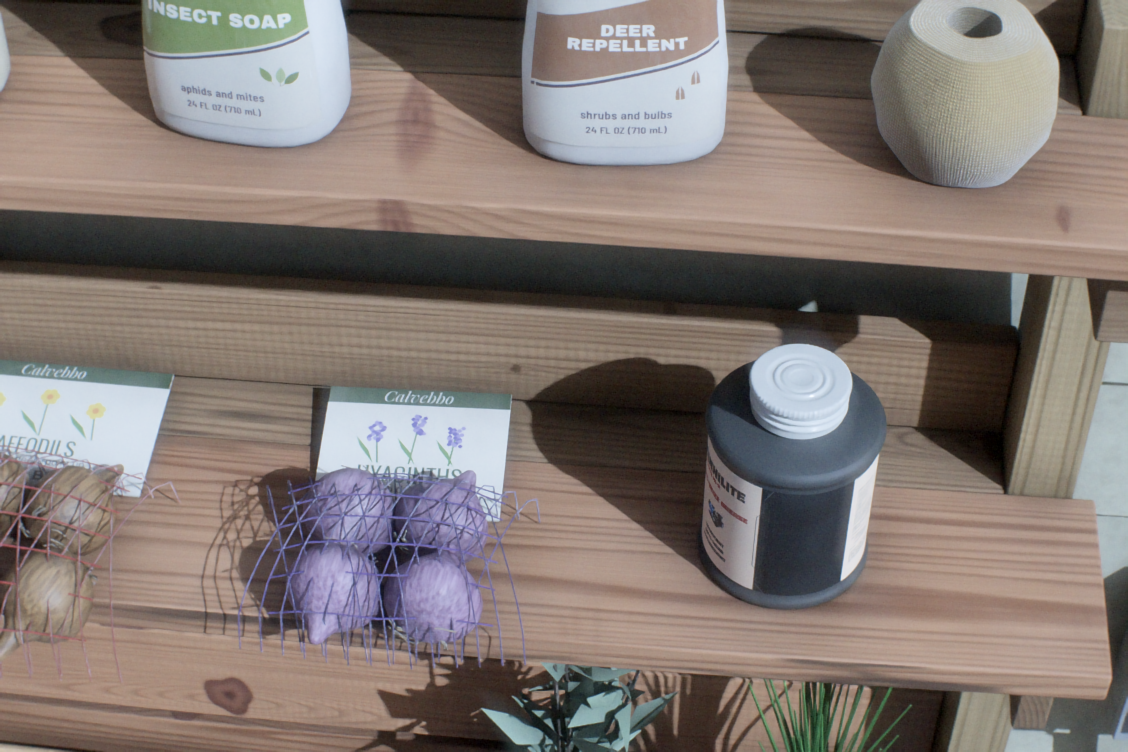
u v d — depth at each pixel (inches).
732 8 38.25
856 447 39.58
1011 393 44.44
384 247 46.11
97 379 45.97
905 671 40.91
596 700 48.20
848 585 42.05
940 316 45.75
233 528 43.44
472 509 41.57
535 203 35.11
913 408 45.01
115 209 35.98
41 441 44.93
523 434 45.43
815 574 41.21
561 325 44.33
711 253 45.35
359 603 40.08
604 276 46.01
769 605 41.72
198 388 46.47
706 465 41.39
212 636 53.33
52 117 36.97
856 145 36.28
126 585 42.29
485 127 36.64
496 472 44.27
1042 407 42.31
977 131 33.92
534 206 35.07
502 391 45.90
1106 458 48.38
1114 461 48.41
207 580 42.40
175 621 42.15
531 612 41.82
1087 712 55.10
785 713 53.12
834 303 45.83
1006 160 34.47
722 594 42.15
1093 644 41.11
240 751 56.87
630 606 41.93
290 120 35.63
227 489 44.24
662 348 44.51
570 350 44.82
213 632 42.27
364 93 37.39
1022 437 42.98
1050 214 34.93
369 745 55.98
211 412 45.92
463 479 42.46
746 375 40.99
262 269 46.82
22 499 41.30
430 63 38.05
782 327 43.86
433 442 44.77
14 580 40.09
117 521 43.57
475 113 36.94
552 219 35.18
